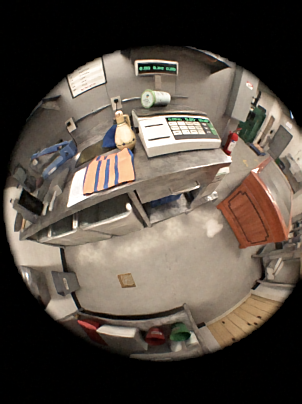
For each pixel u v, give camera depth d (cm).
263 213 53.4
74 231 44.2
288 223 30.8
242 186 71.0
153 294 78.0
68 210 27.8
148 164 34.9
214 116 68.6
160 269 92.7
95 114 40.8
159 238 108.4
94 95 25.5
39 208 24.0
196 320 53.0
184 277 87.3
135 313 62.3
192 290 78.6
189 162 35.3
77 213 46.1
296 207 72.0
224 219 115.3
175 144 32.9
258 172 53.4
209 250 99.6
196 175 40.5
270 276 41.9
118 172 31.9
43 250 48.3
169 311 65.3
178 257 98.4
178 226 114.0
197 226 113.2
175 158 36.3
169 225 114.8
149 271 91.6
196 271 89.6
